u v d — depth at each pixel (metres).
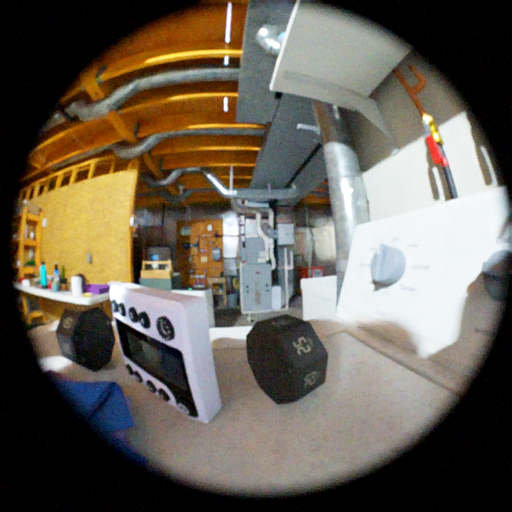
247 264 3.234
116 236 1.408
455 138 0.148
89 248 1.329
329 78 0.274
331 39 0.163
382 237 0.226
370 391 0.091
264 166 1.931
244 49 0.526
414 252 0.161
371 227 0.257
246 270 3.075
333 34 0.149
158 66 0.731
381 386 0.092
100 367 0.099
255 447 0.057
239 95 0.886
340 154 0.402
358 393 0.094
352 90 0.297
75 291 0.808
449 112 0.136
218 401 0.088
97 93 0.584
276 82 0.304
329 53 0.200
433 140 0.165
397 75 0.191
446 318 0.096
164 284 1.653
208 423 0.075
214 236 3.950
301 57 0.223
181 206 3.908
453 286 0.099
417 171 0.266
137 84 0.710
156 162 1.949
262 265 3.134
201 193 3.347
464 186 0.159
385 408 0.068
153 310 0.085
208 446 0.055
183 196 3.042
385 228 0.223
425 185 0.252
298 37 0.171
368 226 0.266
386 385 0.091
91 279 1.313
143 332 0.090
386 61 0.174
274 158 1.751
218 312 3.036
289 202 3.345
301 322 0.116
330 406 0.087
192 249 3.846
